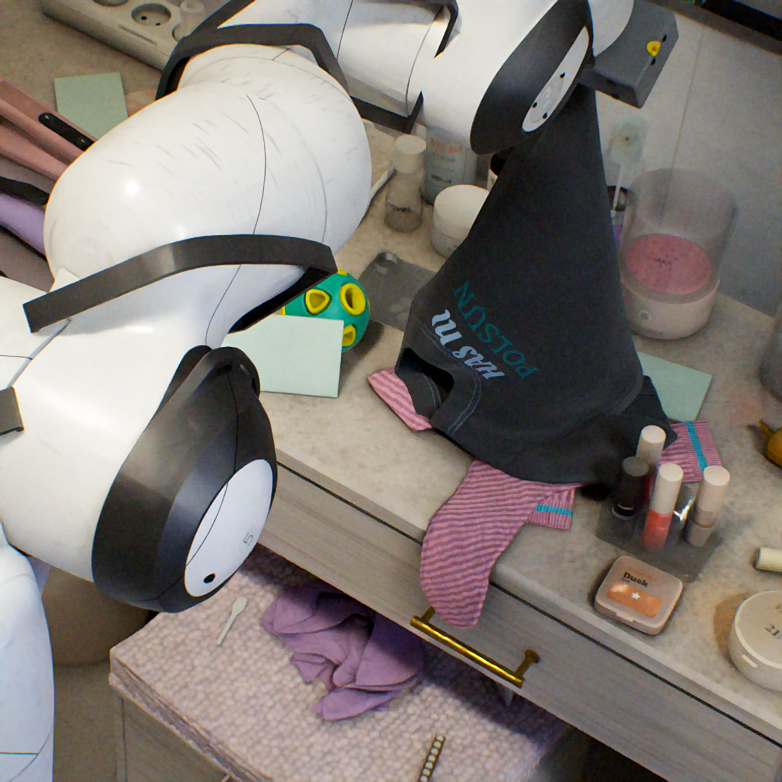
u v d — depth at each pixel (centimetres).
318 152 89.3
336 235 91.9
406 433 155.7
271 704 170.8
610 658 145.7
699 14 161.0
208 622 176.7
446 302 148.1
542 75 108.2
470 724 170.8
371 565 157.1
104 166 83.3
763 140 164.8
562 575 146.3
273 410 156.5
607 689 148.3
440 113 109.9
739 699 139.4
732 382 162.4
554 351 147.2
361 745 168.4
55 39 190.5
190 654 174.0
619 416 152.7
